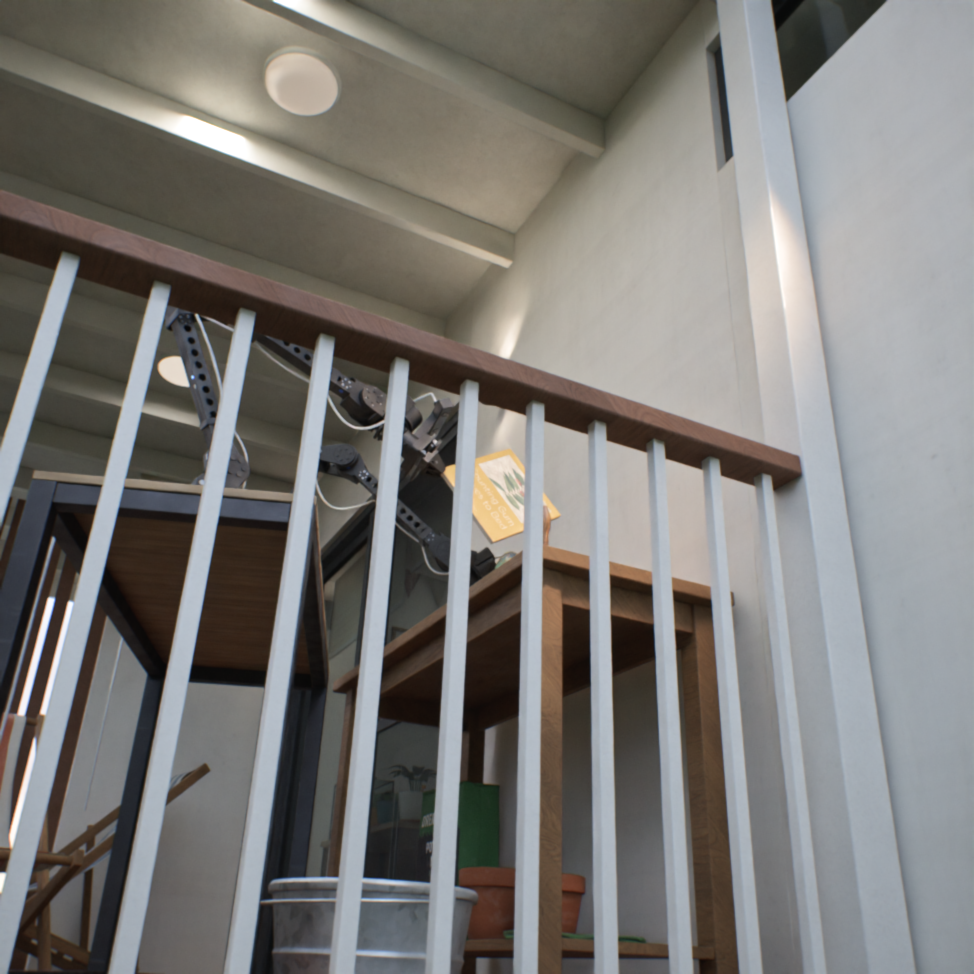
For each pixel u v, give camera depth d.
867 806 1.422
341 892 1.067
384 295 3.864
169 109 3.015
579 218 3.029
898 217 1.755
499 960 2.384
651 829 1.971
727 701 1.426
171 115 3.009
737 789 1.367
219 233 3.576
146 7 2.743
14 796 4.468
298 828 2.327
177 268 1.248
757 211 1.979
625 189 2.786
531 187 3.305
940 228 1.656
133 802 2.308
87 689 4.796
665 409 2.308
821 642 1.532
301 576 1.188
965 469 1.490
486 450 3.258
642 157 2.738
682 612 1.859
